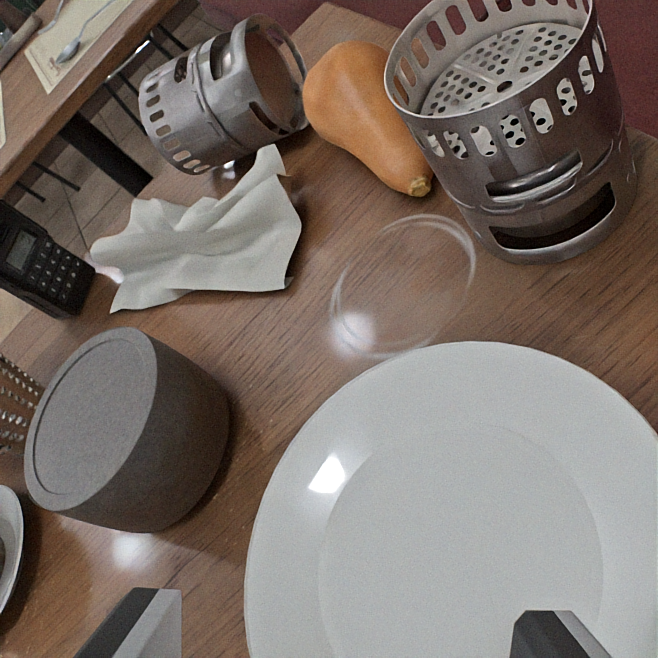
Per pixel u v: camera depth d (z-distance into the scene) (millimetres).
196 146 455
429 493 267
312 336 361
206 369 403
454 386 279
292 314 380
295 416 340
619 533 215
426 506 265
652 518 208
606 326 263
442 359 285
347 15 513
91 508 304
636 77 675
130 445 298
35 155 884
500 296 301
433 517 261
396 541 266
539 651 78
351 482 292
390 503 276
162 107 444
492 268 311
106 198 2411
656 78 659
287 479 304
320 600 273
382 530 272
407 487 275
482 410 269
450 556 250
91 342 363
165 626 82
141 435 298
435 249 339
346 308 356
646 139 294
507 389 263
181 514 337
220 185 500
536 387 255
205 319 428
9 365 449
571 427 241
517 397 259
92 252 488
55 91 903
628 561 209
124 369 333
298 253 404
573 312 275
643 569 203
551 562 227
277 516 298
